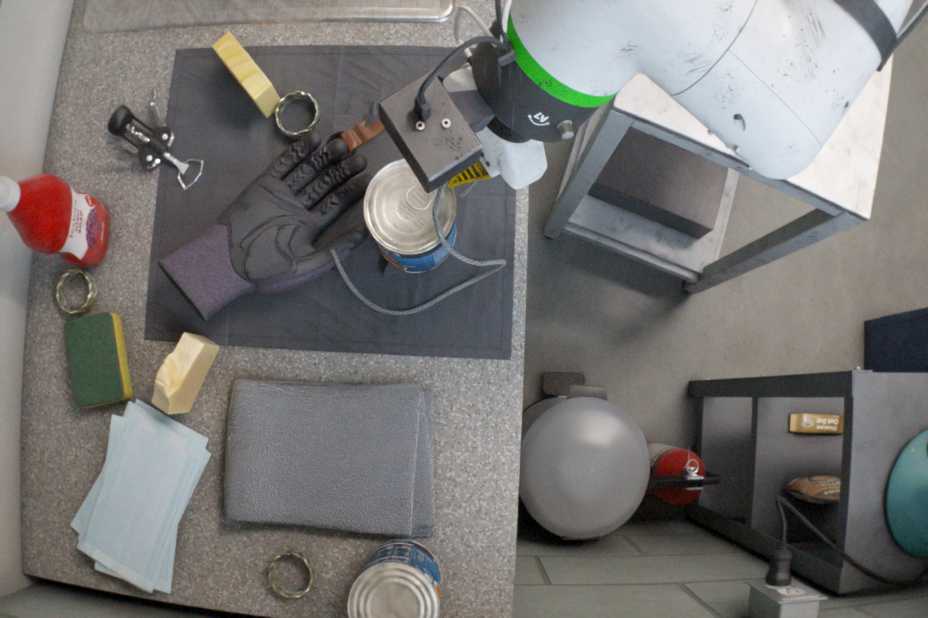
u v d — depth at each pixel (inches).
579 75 19.10
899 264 68.14
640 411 66.80
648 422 66.68
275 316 31.85
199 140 32.74
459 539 30.83
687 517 65.68
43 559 30.67
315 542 30.83
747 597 37.67
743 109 17.62
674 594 39.27
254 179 31.44
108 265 32.18
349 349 31.69
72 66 33.30
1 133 28.71
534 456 51.89
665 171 59.10
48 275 32.15
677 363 67.24
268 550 30.79
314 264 30.39
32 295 32.05
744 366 67.16
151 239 32.29
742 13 16.52
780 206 68.81
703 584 41.20
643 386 67.04
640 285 68.04
